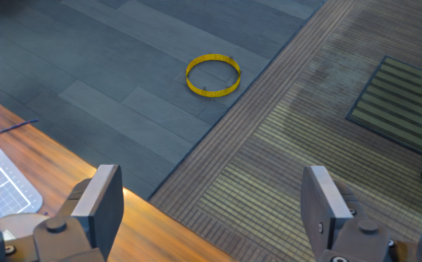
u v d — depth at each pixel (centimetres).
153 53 208.2
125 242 49.1
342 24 221.1
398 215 151.9
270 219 151.1
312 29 218.5
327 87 192.2
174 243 49.0
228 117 181.2
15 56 207.2
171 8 231.3
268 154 168.9
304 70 199.3
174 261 47.7
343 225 11.4
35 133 59.3
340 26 220.0
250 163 166.2
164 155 169.4
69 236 10.8
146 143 173.2
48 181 54.4
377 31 217.4
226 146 171.5
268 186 159.6
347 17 224.8
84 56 206.9
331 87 192.2
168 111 184.1
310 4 233.2
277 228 148.9
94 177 14.1
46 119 181.6
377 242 10.7
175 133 176.5
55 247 10.4
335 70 199.2
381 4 232.1
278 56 205.6
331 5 231.6
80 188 14.2
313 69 199.7
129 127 178.6
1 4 234.5
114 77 197.6
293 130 176.6
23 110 184.9
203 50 209.3
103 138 175.0
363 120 179.3
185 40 214.2
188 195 157.3
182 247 48.7
